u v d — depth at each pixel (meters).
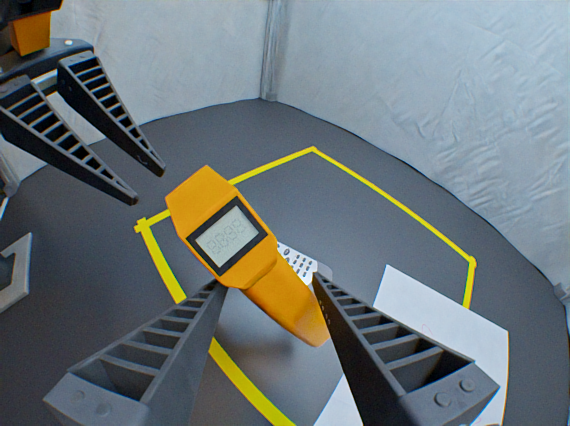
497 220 0.438
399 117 0.562
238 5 0.541
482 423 0.107
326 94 0.720
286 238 0.336
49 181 0.346
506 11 0.160
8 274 0.146
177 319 0.069
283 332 0.228
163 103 0.634
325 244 0.337
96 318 0.184
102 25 0.298
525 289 0.282
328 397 0.172
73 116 0.403
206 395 0.159
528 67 0.201
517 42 0.189
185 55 0.562
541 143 0.254
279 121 0.709
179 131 0.580
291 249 0.298
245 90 0.861
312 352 0.213
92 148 0.478
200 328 0.071
